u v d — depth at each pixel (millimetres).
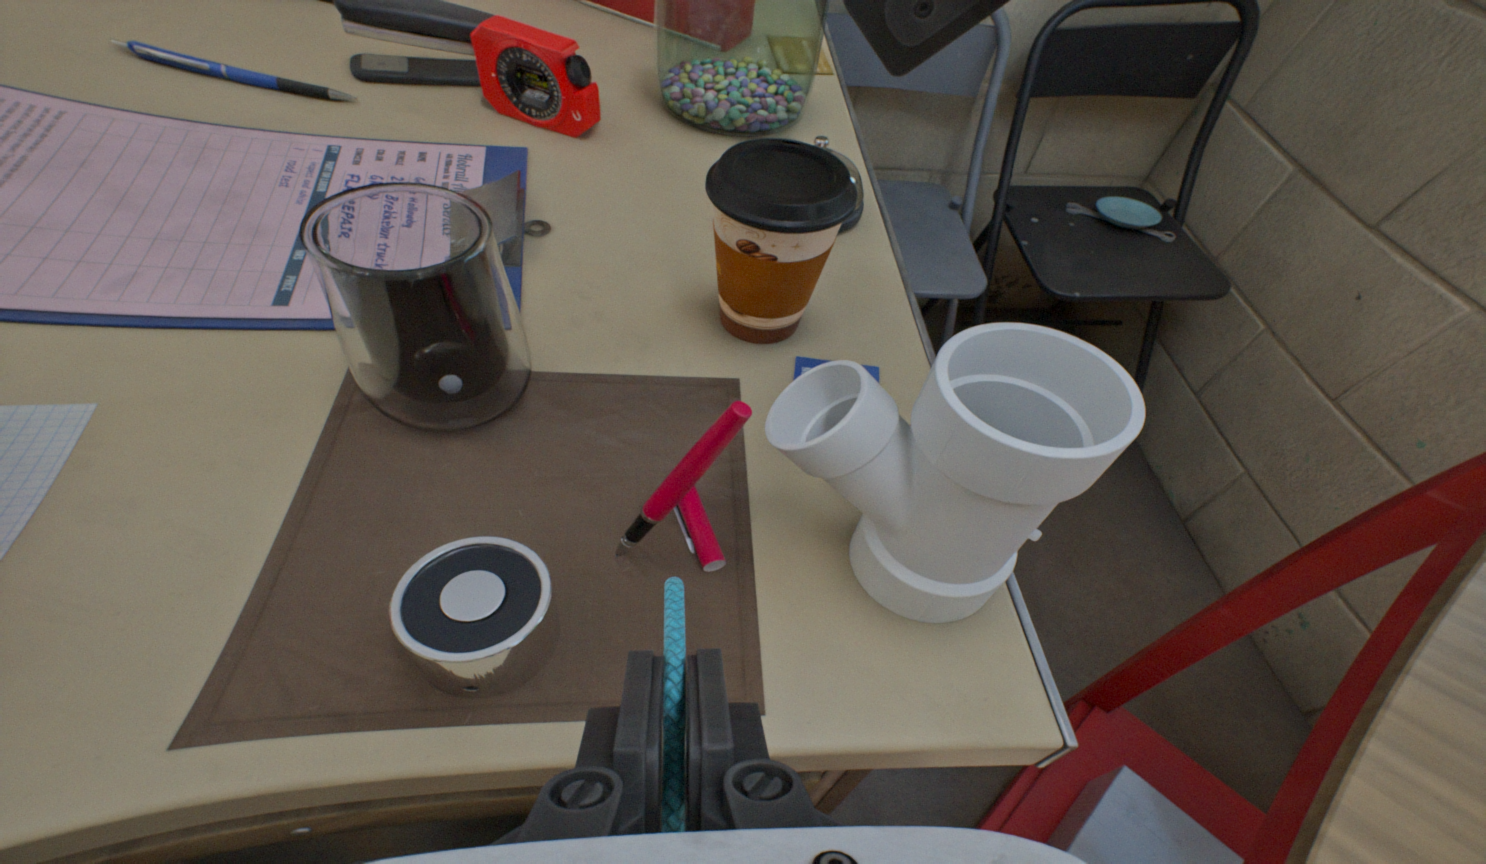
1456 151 1165
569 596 356
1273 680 1381
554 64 587
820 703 336
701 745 126
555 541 375
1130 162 1686
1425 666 453
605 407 438
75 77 585
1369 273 1236
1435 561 554
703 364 472
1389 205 1223
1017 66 1491
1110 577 1485
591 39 754
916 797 1178
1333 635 1282
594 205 573
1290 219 1367
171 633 331
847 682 344
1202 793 1091
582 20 778
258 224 506
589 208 570
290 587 347
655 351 475
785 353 487
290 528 366
